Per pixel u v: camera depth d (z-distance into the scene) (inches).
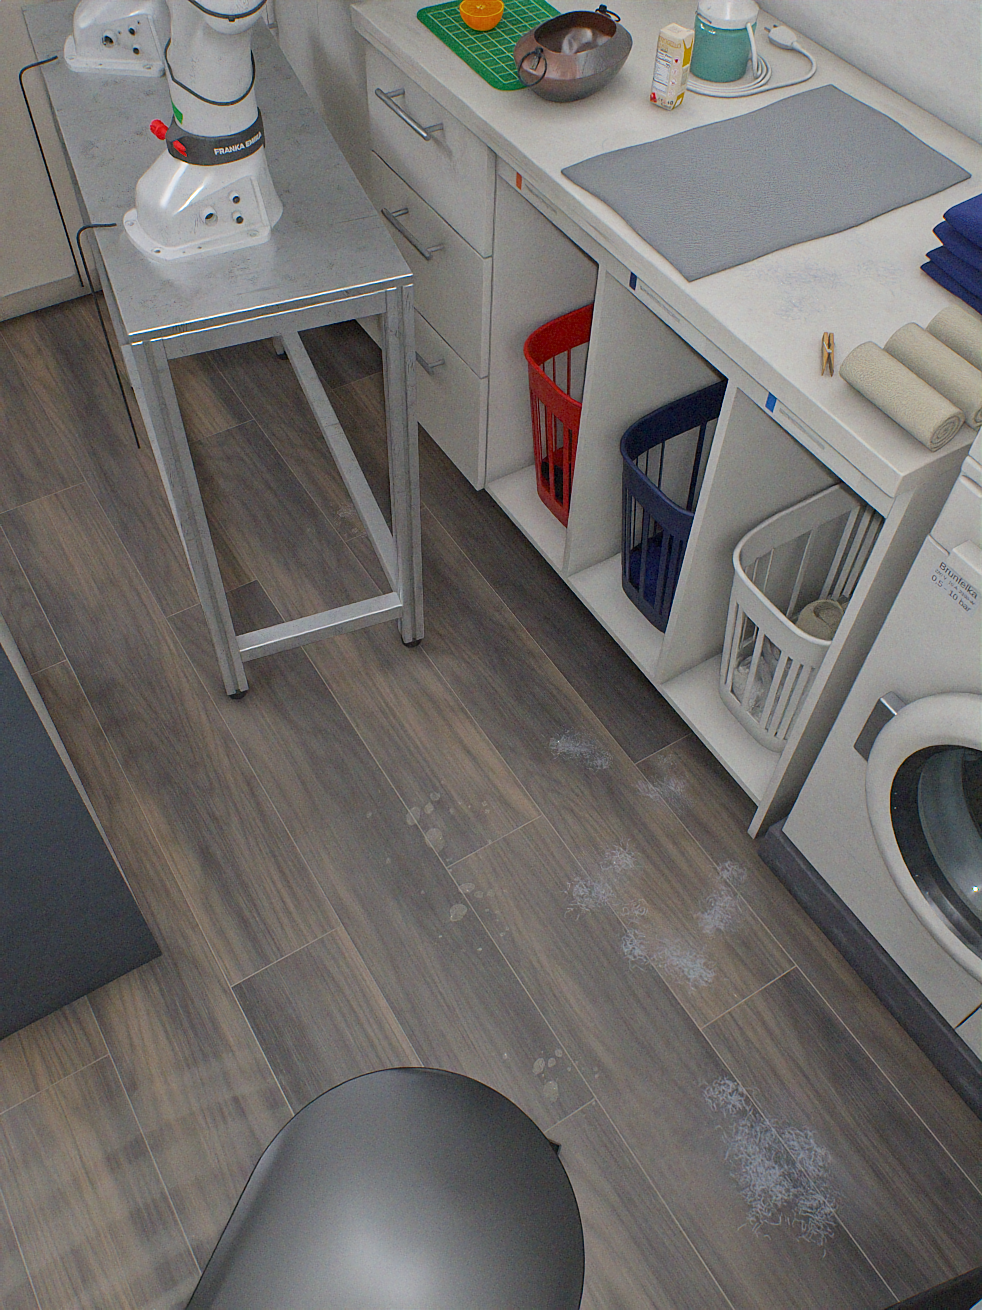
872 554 55.21
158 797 78.91
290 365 107.04
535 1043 69.23
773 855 75.17
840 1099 67.64
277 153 67.92
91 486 96.90
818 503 72.47
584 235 65.16
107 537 93.43
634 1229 63.17
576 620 89.22
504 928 73.65
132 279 60.16
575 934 73.51
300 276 60.64
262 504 96.07
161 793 79.11
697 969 72.26
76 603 89.16
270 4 92.52
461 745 82.01
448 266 80.02
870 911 68.25
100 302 112.16
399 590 82.72
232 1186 64.06
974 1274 48.15
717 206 61.02
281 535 93.98
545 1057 68.73
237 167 59.98
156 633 87.55
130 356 98.85
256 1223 39.22
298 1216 39.38
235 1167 64.66
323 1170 40.28
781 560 76.67
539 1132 41.21
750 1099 67.52
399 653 86.89
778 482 68.64
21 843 56.09
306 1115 41.39
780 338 54.57
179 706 83.52
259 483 97.56
